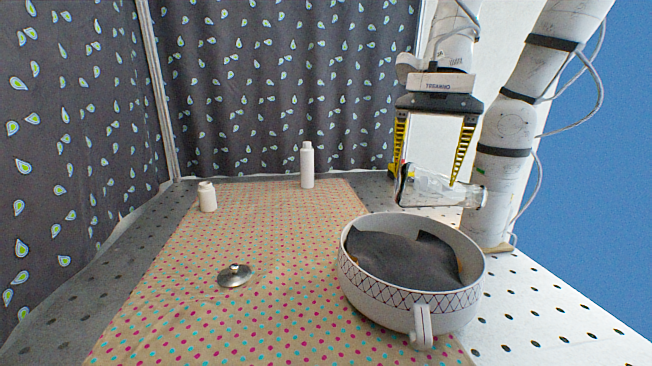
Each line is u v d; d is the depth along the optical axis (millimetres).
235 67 972
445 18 411
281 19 935
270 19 929
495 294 501
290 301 480
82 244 564
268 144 1087
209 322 438
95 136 660
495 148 549
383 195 927
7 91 431
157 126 969
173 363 375
